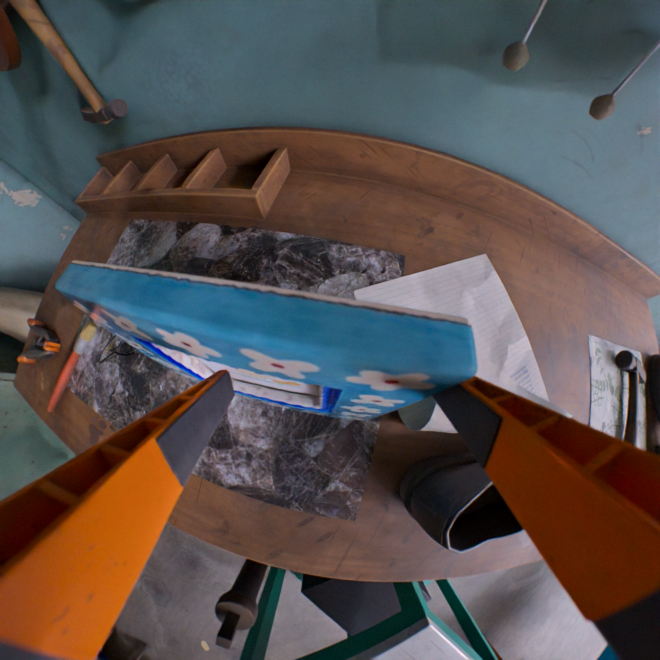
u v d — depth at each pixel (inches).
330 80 7.27
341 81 7.26
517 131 6.83
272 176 10.47
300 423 8.00
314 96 8.20
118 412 7.51
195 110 8.90
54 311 9.08
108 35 3.58
